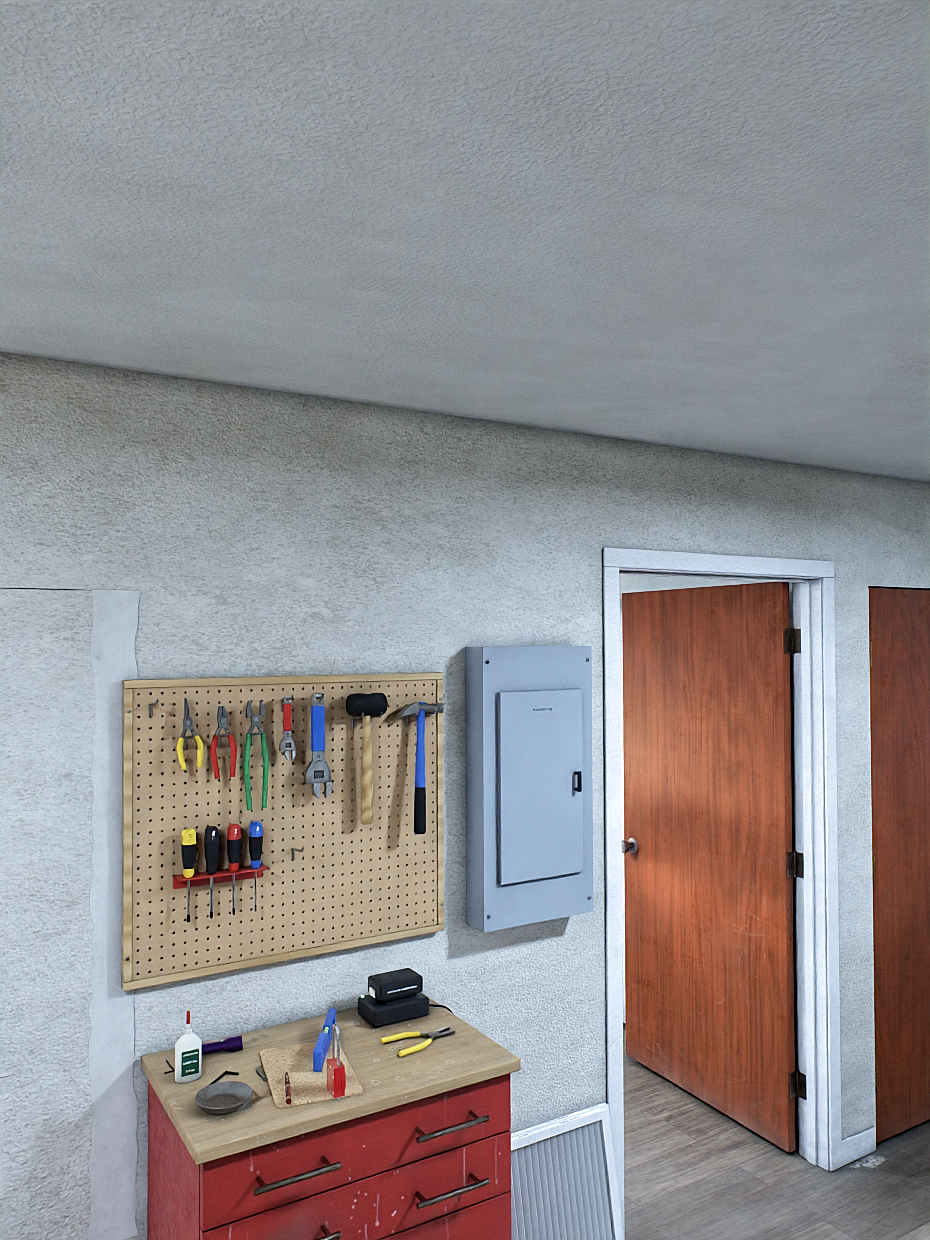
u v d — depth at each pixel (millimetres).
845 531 3335
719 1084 3596
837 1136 3226
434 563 2458
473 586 2519
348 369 2069
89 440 2020
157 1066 1987
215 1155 1671
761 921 3417
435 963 2435
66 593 1990
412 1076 1936
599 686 2738
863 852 3350
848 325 1793
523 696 2471
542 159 1169
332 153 1153
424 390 2245
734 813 3538
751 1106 3453
